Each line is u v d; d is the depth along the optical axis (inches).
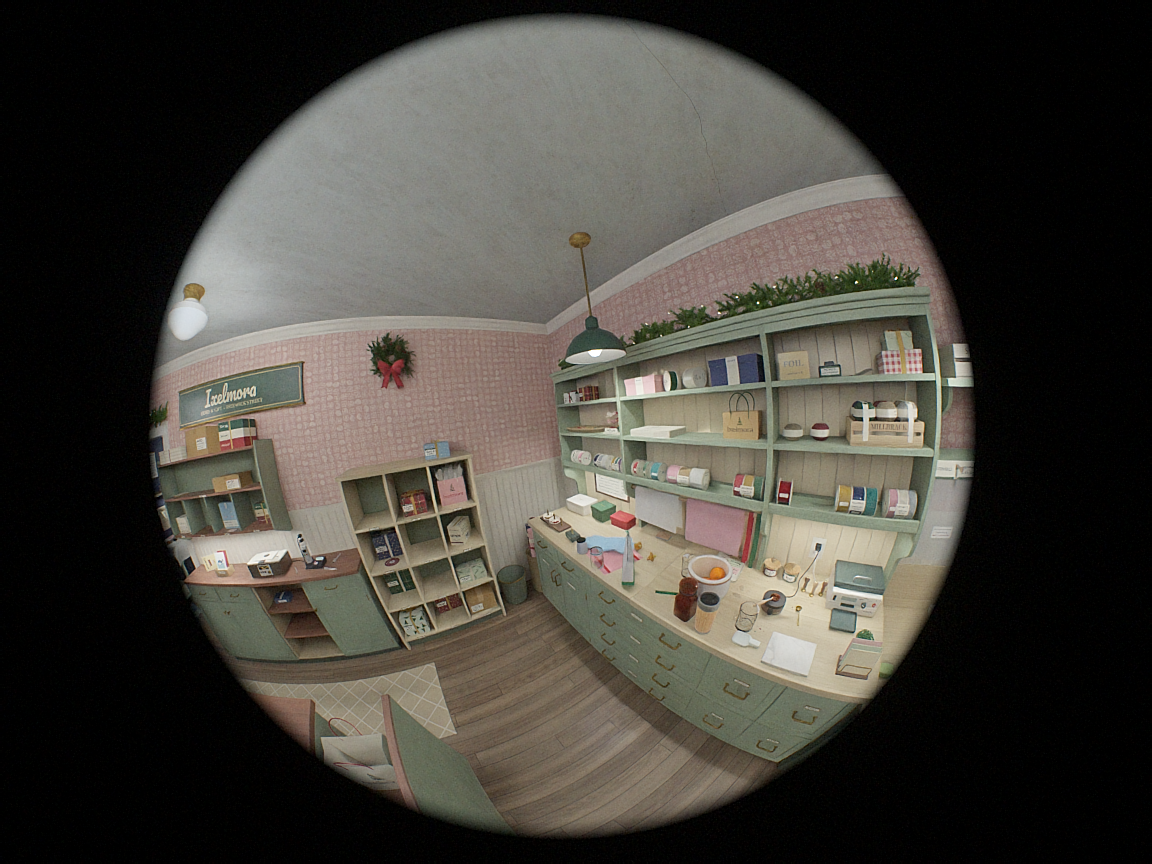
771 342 29.91
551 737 26.12
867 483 19.24
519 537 86.02
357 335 54.37
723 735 15.67
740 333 29.38
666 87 8.14
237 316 22.20
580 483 82.18
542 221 33.98
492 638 57.57
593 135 16.89
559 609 64.34
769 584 28.69
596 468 63.60
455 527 63.25
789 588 25.70
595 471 64.14
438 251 36.80
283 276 23.20
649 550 48.67
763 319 25.67
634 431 51.76
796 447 24.73
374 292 43.50
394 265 36.71
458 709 31.64
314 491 47.37
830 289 17.21
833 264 18.80
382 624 44.82
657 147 17.90
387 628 45.42
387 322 58.36
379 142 10.98
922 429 8.48
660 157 19.61
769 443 28.04
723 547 36.63
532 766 18.25
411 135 12.05
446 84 6.74
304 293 31.65
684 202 28.30
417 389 65.90
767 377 27.19
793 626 18.51
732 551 35.05
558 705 35.05
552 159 20.82
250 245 11.34
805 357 23.76
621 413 53.48
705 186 23.60
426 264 39.80
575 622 56.96
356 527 46.85
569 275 54.32
